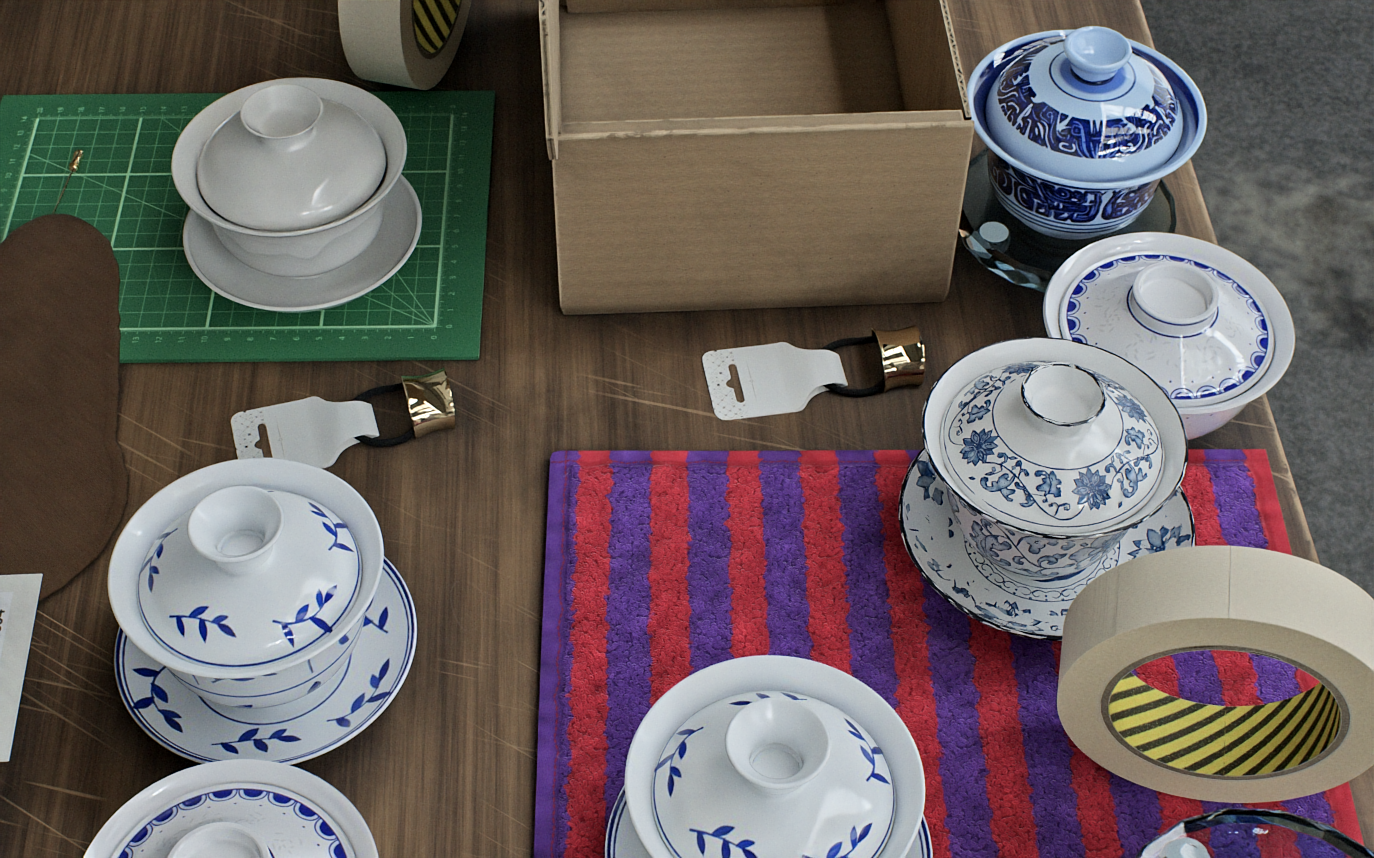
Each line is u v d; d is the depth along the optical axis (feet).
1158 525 2.624
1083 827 2.389
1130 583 2.228
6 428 2.800
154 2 3.415
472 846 2.391
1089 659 2.241
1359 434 6.653
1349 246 7.214
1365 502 6.470
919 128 2.693
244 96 2.933
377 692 2.464
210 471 2.466
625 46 3.320
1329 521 6.421
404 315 2.935
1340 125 7.631
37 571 2.642
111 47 3.339
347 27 3.054
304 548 2.369
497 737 2.487
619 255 2.849
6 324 2.916
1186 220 3.068
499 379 2.865
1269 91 7.758
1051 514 2.396
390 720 2.503
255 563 2.328
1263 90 7.761
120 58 3.321
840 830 2.120
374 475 2.753
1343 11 8.069
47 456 2.767
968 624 2.576
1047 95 2.779
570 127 2.687
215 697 2.370
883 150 2.719
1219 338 2.657
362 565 2.408
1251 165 7.490
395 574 2.556
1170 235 2.806
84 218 3.068
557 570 2.633
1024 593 2.573
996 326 2.928
